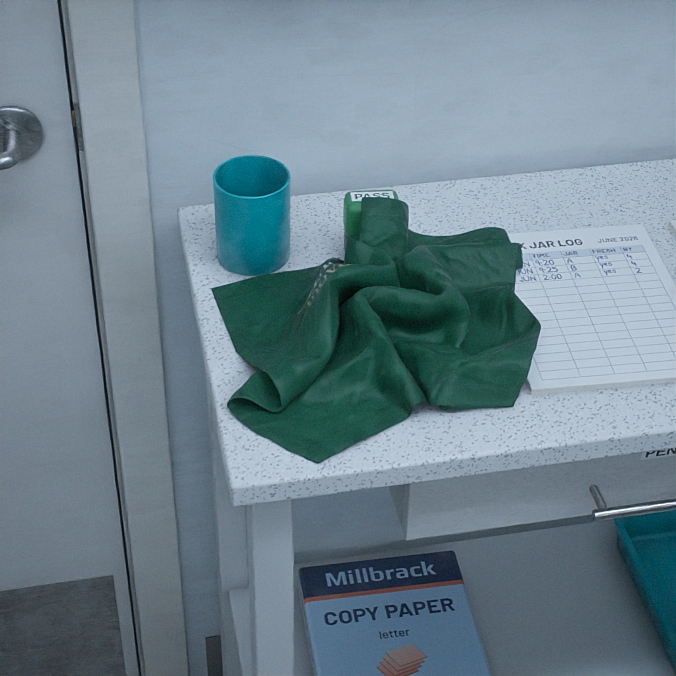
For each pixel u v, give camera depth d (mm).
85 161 1522
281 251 1459
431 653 1768
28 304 1632
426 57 1523
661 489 1380
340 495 1946
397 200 1441
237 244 1438
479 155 1621
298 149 1566
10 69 1437
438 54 1523
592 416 1307
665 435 1299
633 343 1379
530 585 1920
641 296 1437
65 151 1511
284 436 1276
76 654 2055
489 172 1639
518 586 1918
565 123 1616
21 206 1545
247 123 1532
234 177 1466
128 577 2040
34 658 2042
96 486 1844
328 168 1591
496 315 1389
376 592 1842
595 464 1336
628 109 1621
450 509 1337
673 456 1352
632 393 1333
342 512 1969
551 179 1613
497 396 1309
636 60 1579
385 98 1546
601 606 1894
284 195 1418
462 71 1543
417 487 1307
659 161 1646
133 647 2072
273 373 1297
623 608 1892
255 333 1387
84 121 1473
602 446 1292
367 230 1427
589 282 1453
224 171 1451
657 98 1619
